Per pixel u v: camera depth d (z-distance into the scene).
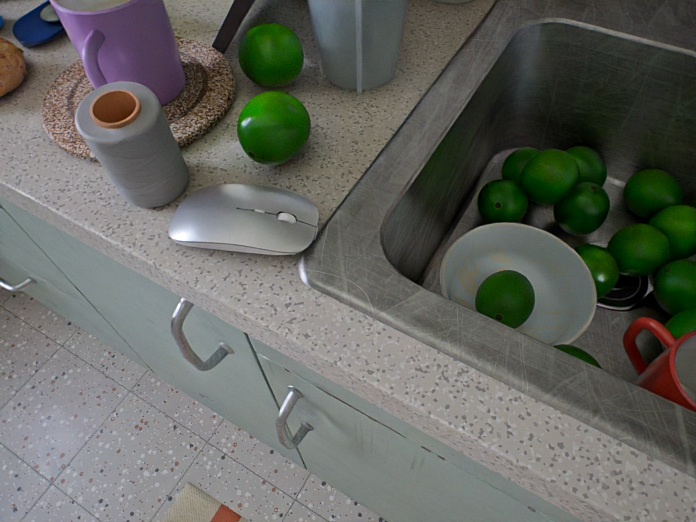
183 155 0.440
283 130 0.391
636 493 0.279
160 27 0.415
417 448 0.486
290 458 1.001
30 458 1.186
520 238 0.525
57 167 0.436
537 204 0.617
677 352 0.442
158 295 0.569
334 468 0.819
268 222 0.364
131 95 0.351
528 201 0.620
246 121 0.393
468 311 0.343
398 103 0.470
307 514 1.102
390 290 0.354
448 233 0.594
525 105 0.618
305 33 0.539
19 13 0.578
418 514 0.737
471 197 0.625
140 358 1.055
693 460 0.284
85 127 0.340
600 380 0.313
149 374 1.295
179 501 1.121
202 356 0.697
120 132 0.339
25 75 0.501
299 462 0.977
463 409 0.308
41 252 0.744
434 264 0.572
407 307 0.346
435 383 0.318
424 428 0.330
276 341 0.357
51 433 1.217
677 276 0.493
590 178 0.580
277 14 0.561
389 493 0.733
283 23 0.551
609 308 0.533
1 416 1.245
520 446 0.295
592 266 0.499
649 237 0.511
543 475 0.286
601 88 0.565
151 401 1.255
